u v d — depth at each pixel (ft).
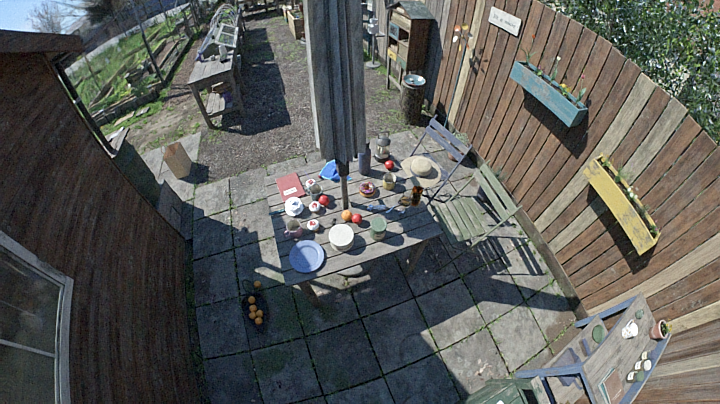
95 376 1.963
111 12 28.051
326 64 2.567
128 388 2.532
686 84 2.279
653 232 2.841
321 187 5.026
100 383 1.984
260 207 7.950
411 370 5.164
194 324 5.672
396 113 10.678
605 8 3.720
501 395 3.508
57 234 2.216
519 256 6.776
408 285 6.460
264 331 5.710
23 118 1.528
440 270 6.662
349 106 2.938
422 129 10.181
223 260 6.842
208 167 9.129
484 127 7.903
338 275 6.641
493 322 5.714
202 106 9.594
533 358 4.988
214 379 4.858
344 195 4.789
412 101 9.475
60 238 2.268
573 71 4.073
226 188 8.440
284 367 5.206
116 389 2.248
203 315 5.841
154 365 3.572
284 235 4.469
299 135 10.046
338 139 3.400
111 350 2.613
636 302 3.128
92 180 3.388
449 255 6.933
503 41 5.706
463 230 5.707
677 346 1.848
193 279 6.444
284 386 4.926
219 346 5.388
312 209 4.843
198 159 9.424
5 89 1.099
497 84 6.642
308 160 9.155
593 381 2.481
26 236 1.542
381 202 5.084
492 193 5.315
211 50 9.975
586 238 4.962
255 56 15.433
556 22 3.877
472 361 5.173
